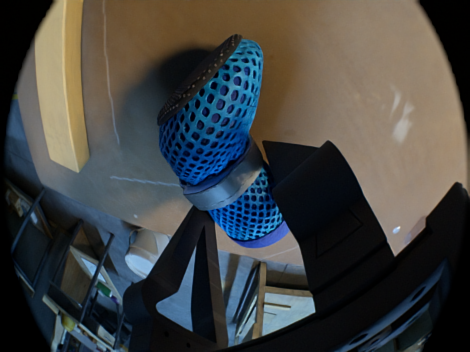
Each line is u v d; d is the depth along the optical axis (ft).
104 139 0.471
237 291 6.256
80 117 0.414
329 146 0.164
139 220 0.621
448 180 0.382
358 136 0.385
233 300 6.675
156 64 0.362
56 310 3.967
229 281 5.954
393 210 0.473
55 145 0.414
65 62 0.297
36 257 5.179
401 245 0.548
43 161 0.563
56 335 3.779
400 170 0.405
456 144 0.319
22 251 4.961
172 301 7.636
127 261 4.601
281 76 0.351
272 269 5.346
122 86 0.390
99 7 0.290
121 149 0.481
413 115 0.328
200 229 0.392
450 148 0.332
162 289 0.267
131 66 0.365
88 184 0.575
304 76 0.344
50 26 0.239
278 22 0.300
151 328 0.222
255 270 5.455
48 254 5.529
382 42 0.273
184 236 0.350
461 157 0.330
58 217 6.118
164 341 0.225
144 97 0.401
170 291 0.276
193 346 0.257
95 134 0.466
